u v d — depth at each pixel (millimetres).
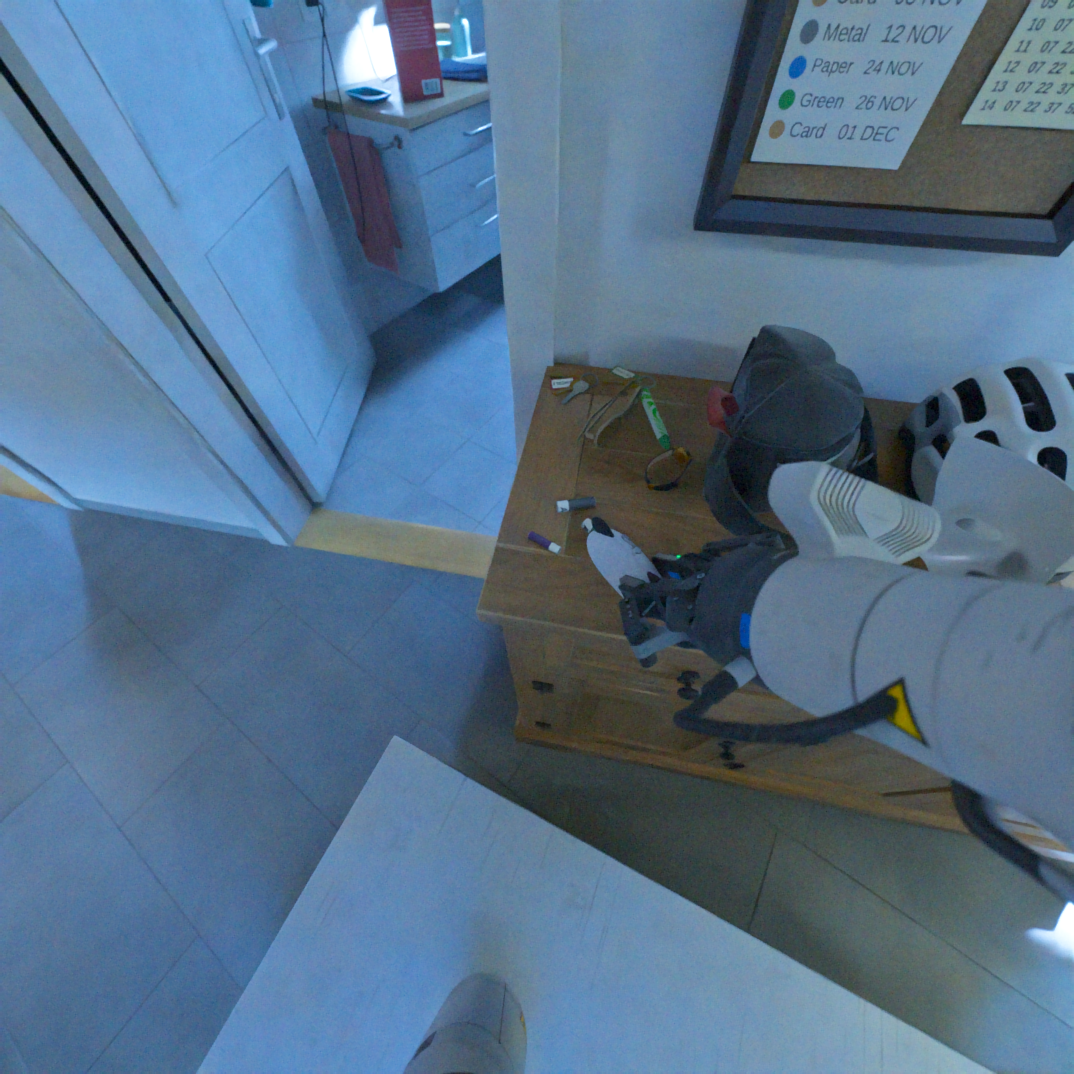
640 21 418
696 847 1038
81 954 942
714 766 1017
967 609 139
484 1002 377
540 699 813
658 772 1126
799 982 442
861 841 1041
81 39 760
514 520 549
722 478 482
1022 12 365
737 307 612
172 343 1005
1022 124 412
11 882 1012
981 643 129
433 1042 311
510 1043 345
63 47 736
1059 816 112
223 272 1103
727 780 1019
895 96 414
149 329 952
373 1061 415
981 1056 850
